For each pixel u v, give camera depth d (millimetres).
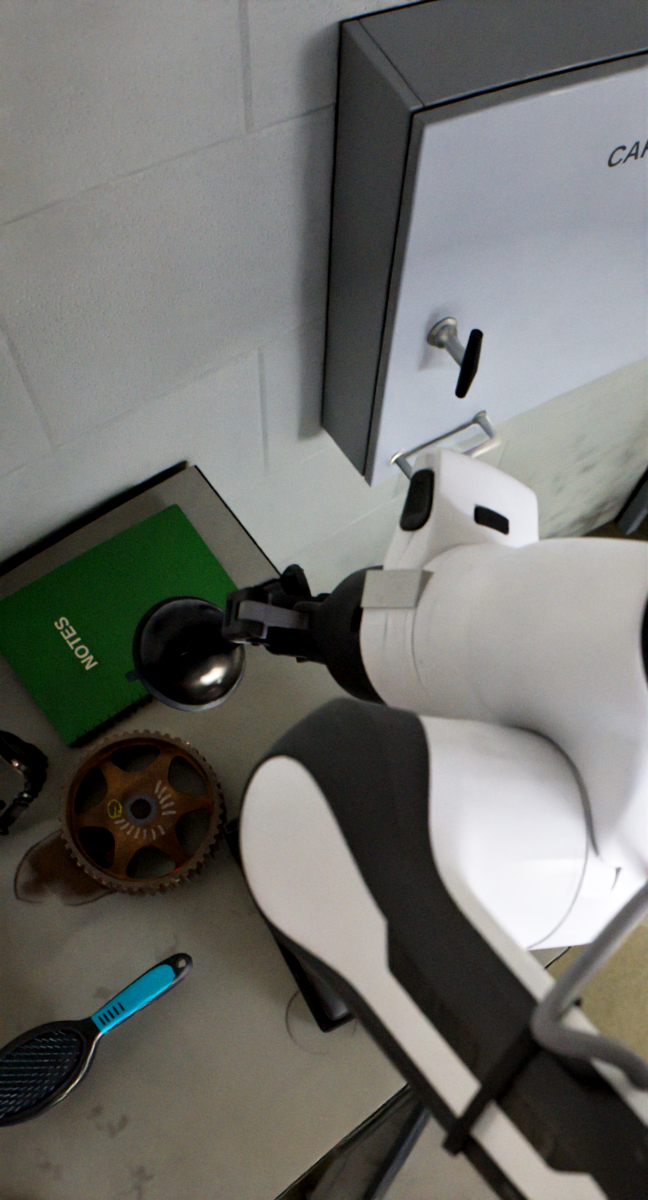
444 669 351
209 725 725
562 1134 249
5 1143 664
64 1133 683
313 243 570
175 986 719
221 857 732
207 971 730
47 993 677
